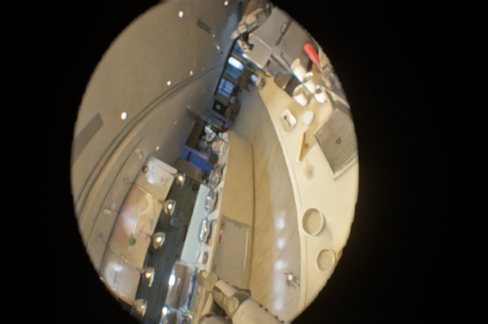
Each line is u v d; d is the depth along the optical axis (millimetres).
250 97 4785
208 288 112
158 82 1541
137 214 1489
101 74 413
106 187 912
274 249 1077
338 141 194
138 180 1764
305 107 423
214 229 1427
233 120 7300
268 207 1538
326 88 170
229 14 2379
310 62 322
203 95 5695
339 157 186
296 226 908
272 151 1914
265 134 2380
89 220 575
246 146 2688
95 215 698
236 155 2319
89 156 601
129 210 1437
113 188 1084
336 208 173
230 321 57
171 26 915
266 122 2484
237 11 2797
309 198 308
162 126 2311
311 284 146
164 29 848
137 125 1441
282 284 699
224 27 2936
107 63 415
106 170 904
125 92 893
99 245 733
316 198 273
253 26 317
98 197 757
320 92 279
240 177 2055
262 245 1317
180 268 1068
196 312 750
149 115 1654
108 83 559
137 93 1144
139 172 1841
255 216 1780
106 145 873
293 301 459
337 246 122
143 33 601
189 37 1549
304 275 190
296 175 419
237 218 1602
